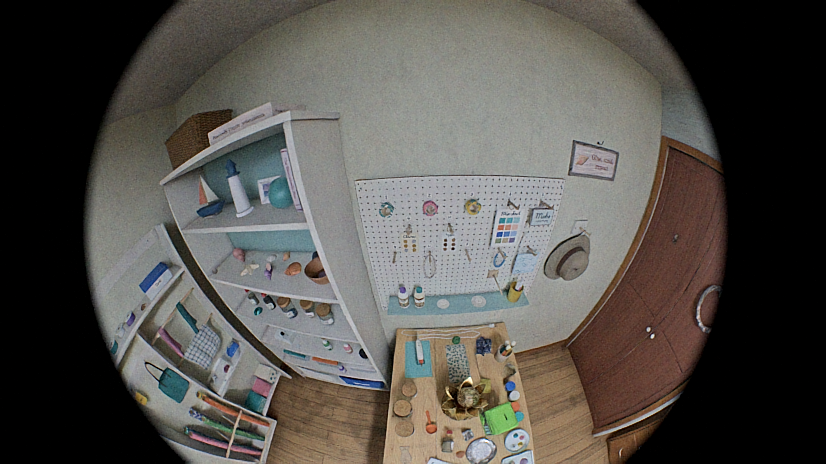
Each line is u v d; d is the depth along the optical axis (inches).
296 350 37.75
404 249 30.45
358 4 13.91
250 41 14.78
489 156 24.34
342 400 47.60
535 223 26.56
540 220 26.23
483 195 26.41
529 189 25.28
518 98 19.72
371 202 27.97
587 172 23.00
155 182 17.14
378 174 26.69
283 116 12.25
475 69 18.53
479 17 14.24
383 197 27.49
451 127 22.85
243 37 13.13
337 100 21.51
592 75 14.75
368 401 47.98
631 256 28.85
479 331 41.94
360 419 41.81
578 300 40.30
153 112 11.41
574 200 26.11
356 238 30.37
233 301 32.68
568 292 38.21
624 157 20.11
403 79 20.01
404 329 44.92
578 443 16.60
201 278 30.83
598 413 20.74
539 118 20.62
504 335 39.54
